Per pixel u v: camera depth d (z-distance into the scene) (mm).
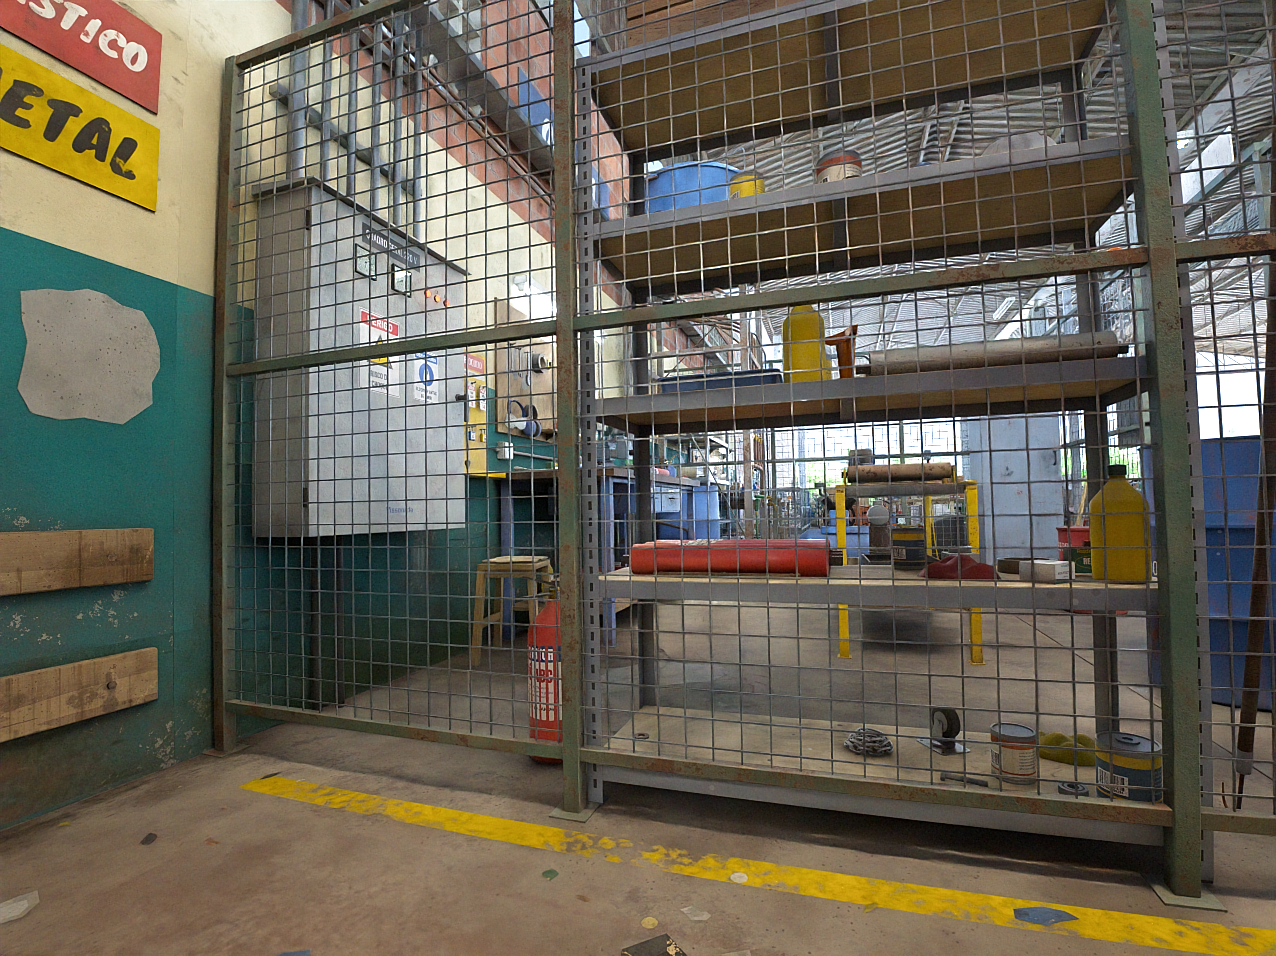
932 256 1553
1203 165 2718
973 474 5009
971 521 2503
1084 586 1085
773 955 884
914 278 1133
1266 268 2290
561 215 1373
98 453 1453
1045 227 1439
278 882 1077
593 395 1399
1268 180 2279
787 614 3755
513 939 930
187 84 1675
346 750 1701
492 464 3179
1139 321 3354
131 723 1500
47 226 1356
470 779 1509
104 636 1451
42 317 1344
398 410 2161
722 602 4291
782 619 3593
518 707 2068
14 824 1259
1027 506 4585
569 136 1376
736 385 1415
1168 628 986
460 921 973
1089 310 1436
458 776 1527
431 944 919
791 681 2312
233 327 1746
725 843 1196
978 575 1201
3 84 1266
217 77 1763
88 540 1404
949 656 2620
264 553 1889
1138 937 881
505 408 3286
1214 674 1881
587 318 1351
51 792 1329
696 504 5309
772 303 1219
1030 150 1123
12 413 1290
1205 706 1008
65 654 1371
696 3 1400
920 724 1819
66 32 1380
